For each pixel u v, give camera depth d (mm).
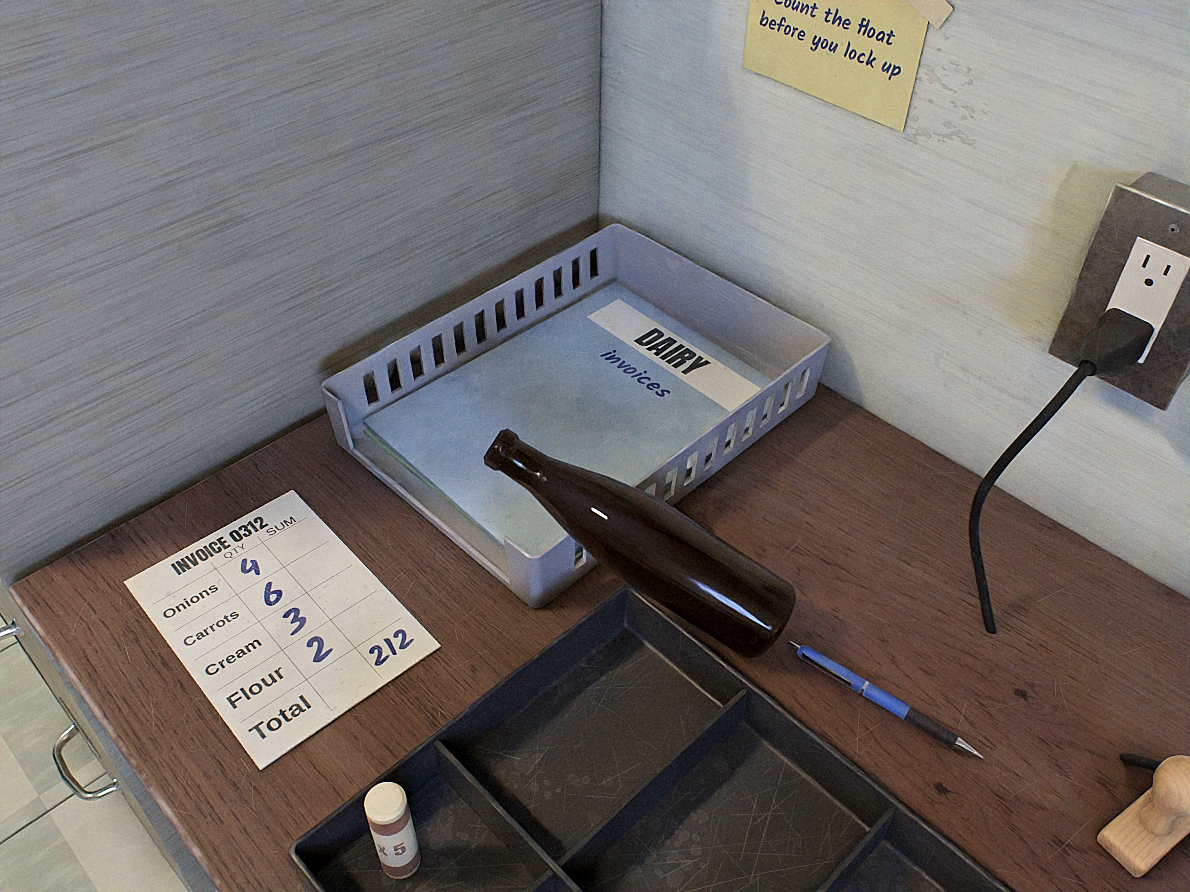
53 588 758
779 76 805
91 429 761
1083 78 640
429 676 707
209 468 859
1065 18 631
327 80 752
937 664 718
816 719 686
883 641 731
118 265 710
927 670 714
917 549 792
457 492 812
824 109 792
